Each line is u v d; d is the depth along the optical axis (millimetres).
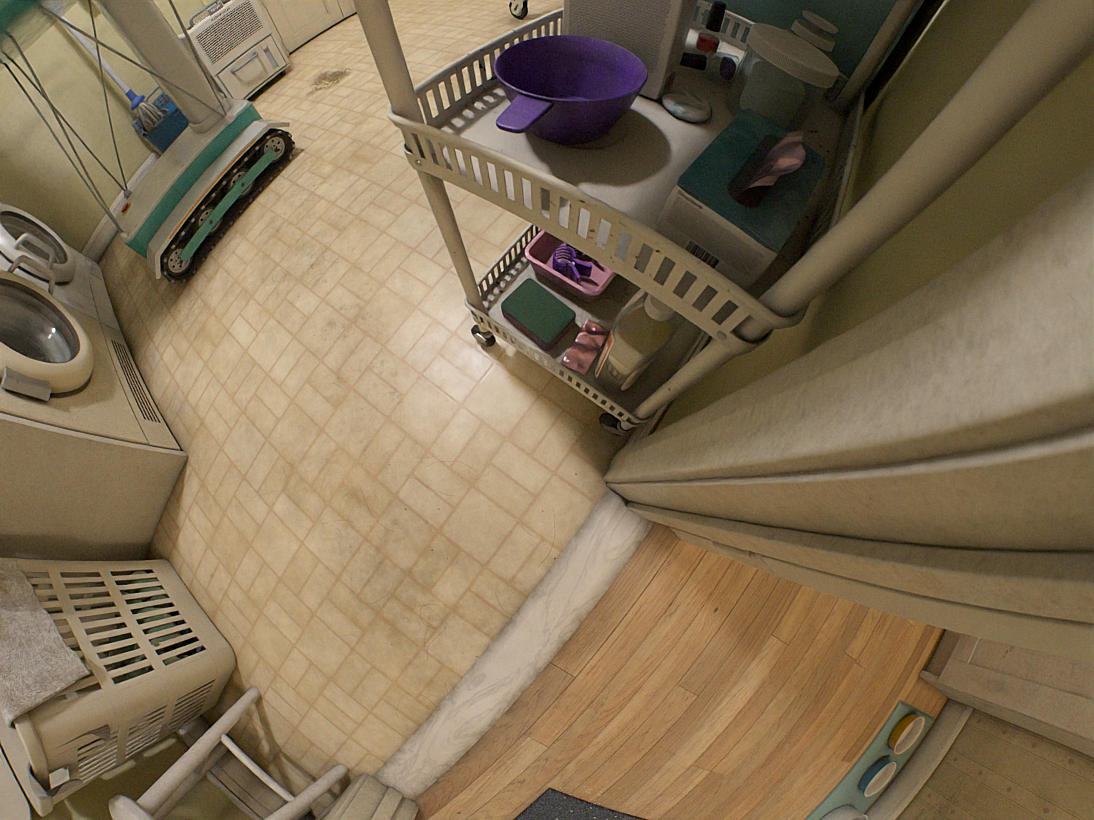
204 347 706
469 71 232
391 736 546
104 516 449
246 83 819
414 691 568
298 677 567
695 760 525
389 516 631
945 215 91
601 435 653
